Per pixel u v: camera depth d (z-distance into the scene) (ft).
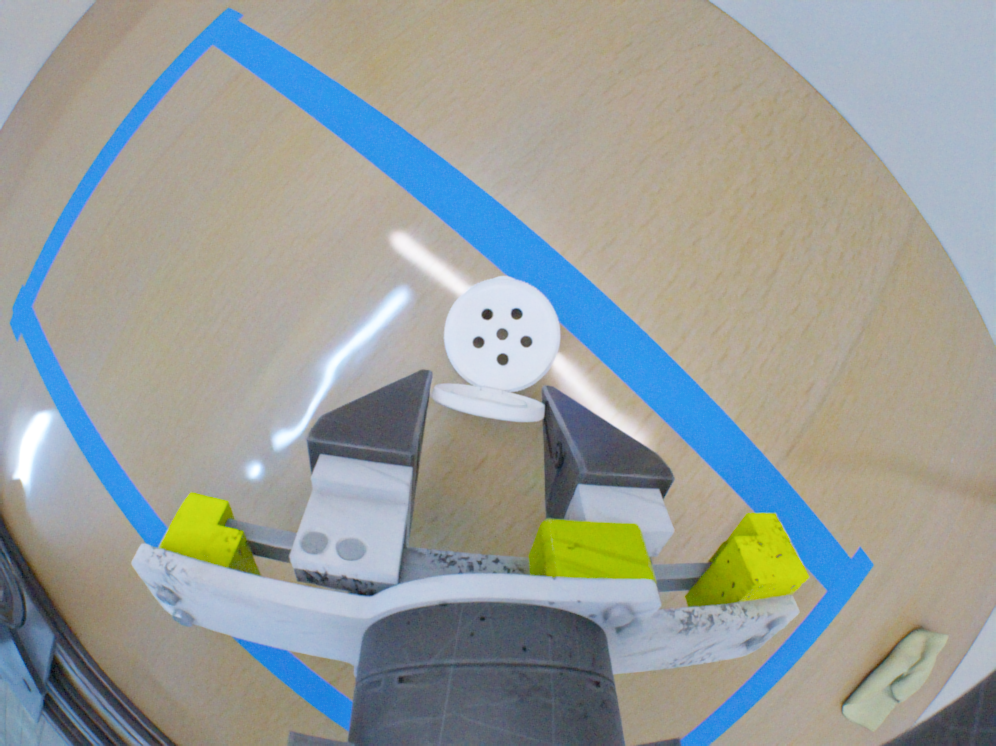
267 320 0.628
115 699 0.587
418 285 0.628
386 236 0.629
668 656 0.308
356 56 0.633
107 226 0.630
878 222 0.631
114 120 0.633
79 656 0.590
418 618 0.231
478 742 0.164
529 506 0.625
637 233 0.629
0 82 0.519
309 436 0.322
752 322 0.628
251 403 0.626
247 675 0.621
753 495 0.625
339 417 0.358
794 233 0.630
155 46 0.635
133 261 0.629
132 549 0.623
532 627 0.224
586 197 0.630
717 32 0.635
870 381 0.627
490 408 0.425
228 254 0.629
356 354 0.627
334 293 0.628
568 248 0.629
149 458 0.625
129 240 0.629
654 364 0.627
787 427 0.626
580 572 0.258
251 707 0.620
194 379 0.627
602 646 0.246
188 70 0.633
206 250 0.629
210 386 0.626
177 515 0.294
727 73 0.633
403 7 0.634
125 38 0.636
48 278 0.629
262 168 0.630
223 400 0.626
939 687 0.618
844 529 0.624
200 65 0.633
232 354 0.627
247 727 0.619
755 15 0.588
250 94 0.632
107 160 0.630
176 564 0.238
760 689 0.620
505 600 0.234
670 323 0.628
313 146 0.631
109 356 0.627
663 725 0.620
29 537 0.622
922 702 0.618
